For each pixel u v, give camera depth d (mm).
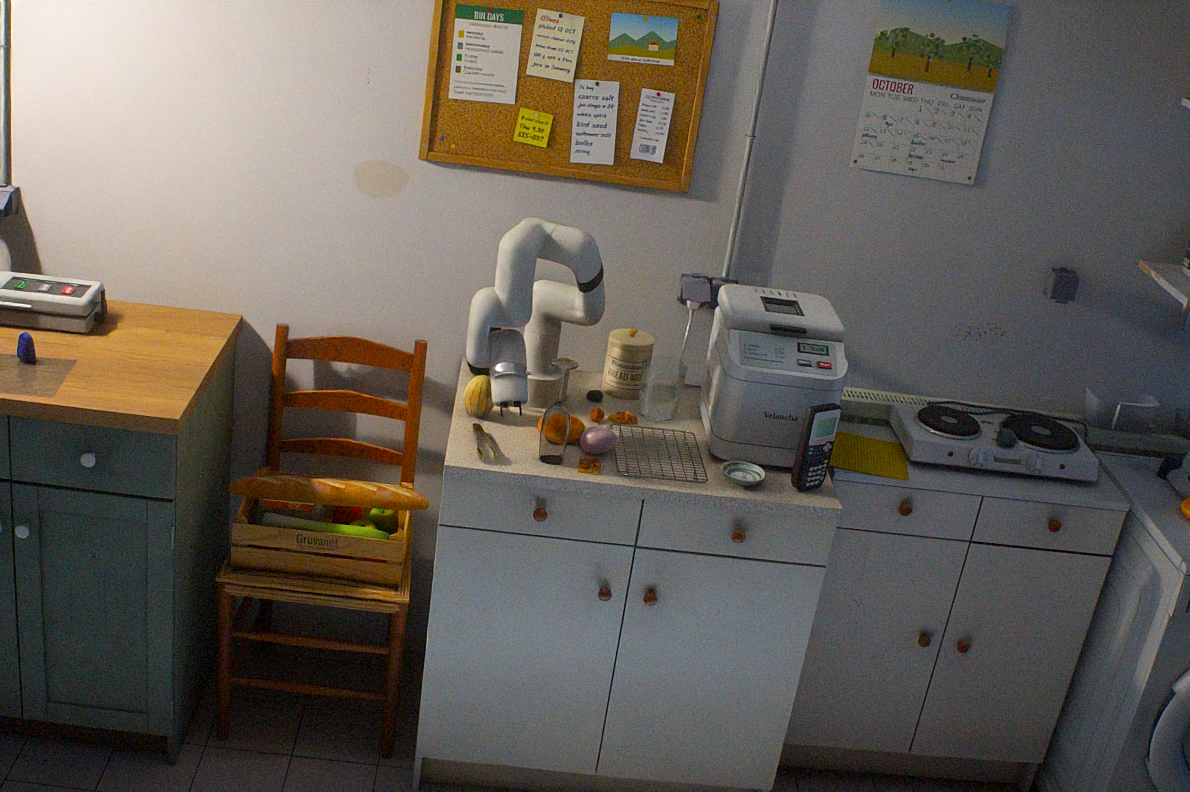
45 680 2950
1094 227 3222
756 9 3009
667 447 2940
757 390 2867
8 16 2967
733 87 3076
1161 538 2932
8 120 3057
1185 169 3171
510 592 2894
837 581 3118
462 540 2843
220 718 3147
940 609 3155
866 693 3241
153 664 2935
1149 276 3274
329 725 3291
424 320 3273
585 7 2989
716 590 2905
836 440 3153
